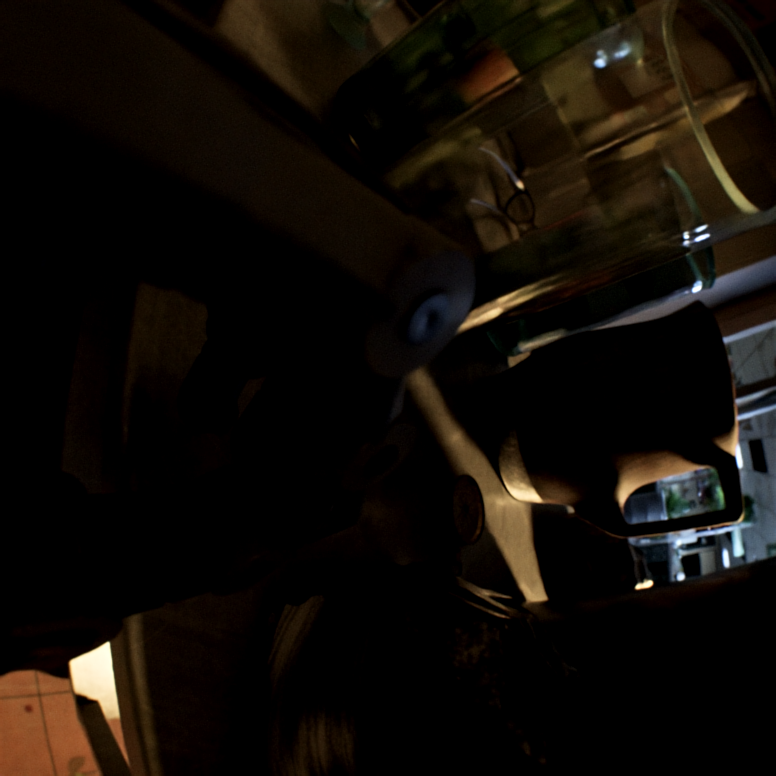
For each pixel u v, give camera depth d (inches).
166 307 4.65
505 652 2.87
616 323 57.99
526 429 9.92
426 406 8.82
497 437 10.68
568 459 9.04
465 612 3.36
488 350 12.77
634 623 5.92
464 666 2.79
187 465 4.34
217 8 7.65
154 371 4.32
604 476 8.70
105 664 18.33
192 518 2.13
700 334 7.53
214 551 2.13
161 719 3.00
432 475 8.28
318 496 2.37
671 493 345.46
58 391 27.19
